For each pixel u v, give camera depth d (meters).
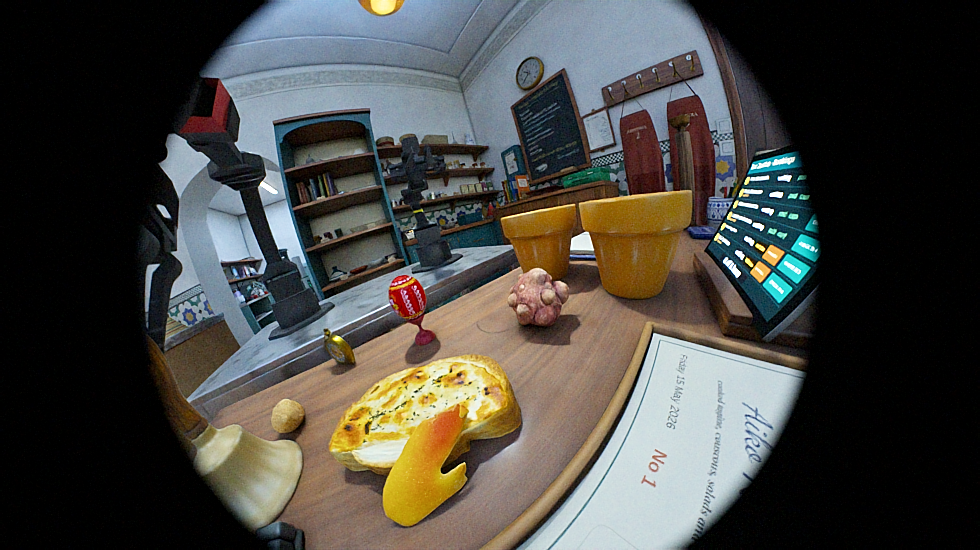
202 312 0.577
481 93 1.493
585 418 0.085
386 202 1.173
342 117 0.859
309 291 0.385
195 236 0.558
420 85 1.382
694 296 0.136
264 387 0.179
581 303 0.211
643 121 0.640
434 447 0.068
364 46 0.826
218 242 1.300
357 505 0.051
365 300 0.416
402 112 1.357
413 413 0.093
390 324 0.345
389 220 1.304
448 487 0.058
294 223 0.821
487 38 1.065
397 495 0.052
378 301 0.379
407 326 0.272
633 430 0.058
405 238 1.356
